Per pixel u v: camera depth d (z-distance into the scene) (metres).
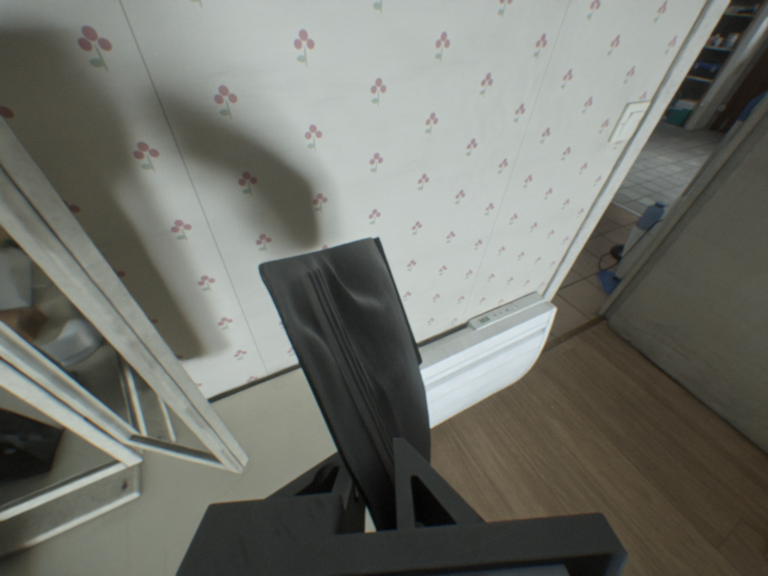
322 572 0.059
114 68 0.272
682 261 1.399
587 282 2.078
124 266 0.378
